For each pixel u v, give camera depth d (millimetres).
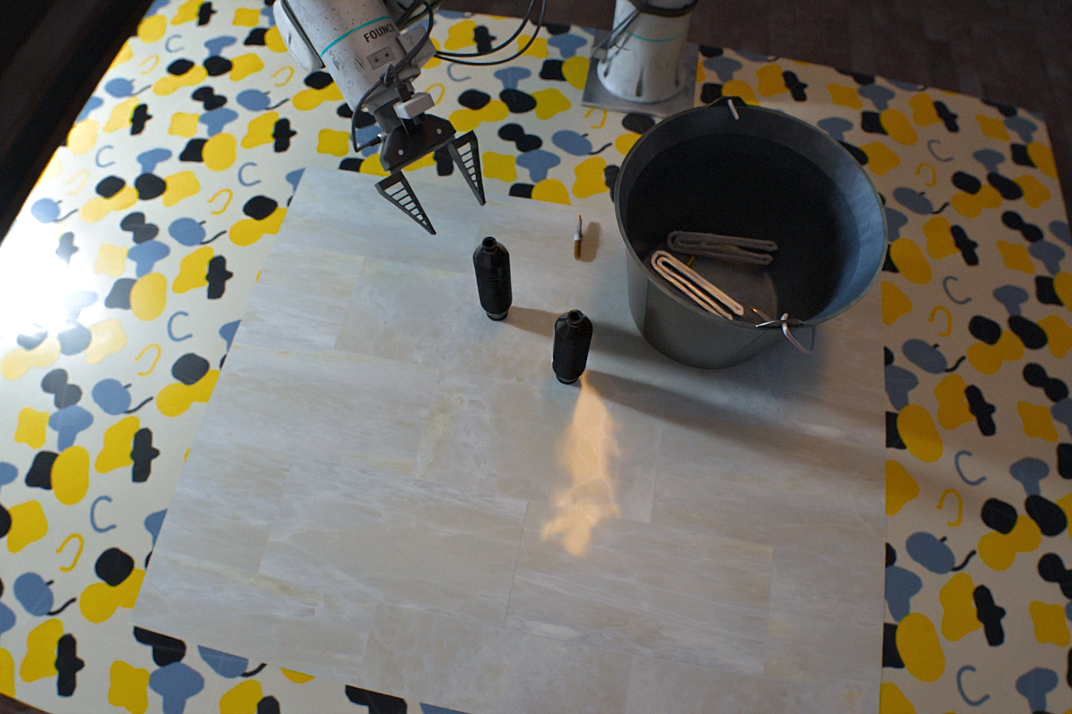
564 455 862
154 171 1058
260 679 749
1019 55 2282
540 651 765
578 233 986
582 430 876
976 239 1005
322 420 881
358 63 713
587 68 1147
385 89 737
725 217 952
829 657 759
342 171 1053
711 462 858
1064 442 866
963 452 862
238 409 887
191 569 800
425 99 710
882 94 1131
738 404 891
